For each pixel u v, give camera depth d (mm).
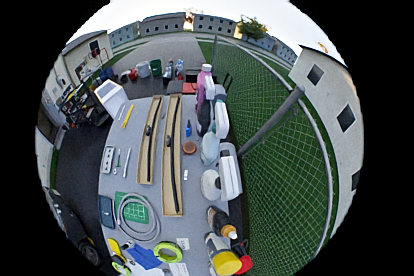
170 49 3442
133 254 178
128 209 301
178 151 455
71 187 611
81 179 783
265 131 730
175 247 231
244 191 1065
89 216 544
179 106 583
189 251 246
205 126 414
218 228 189
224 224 189
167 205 342
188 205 353
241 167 1207
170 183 386
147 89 1764
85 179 813
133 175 380
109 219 246
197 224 317
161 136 484
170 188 377
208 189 267
